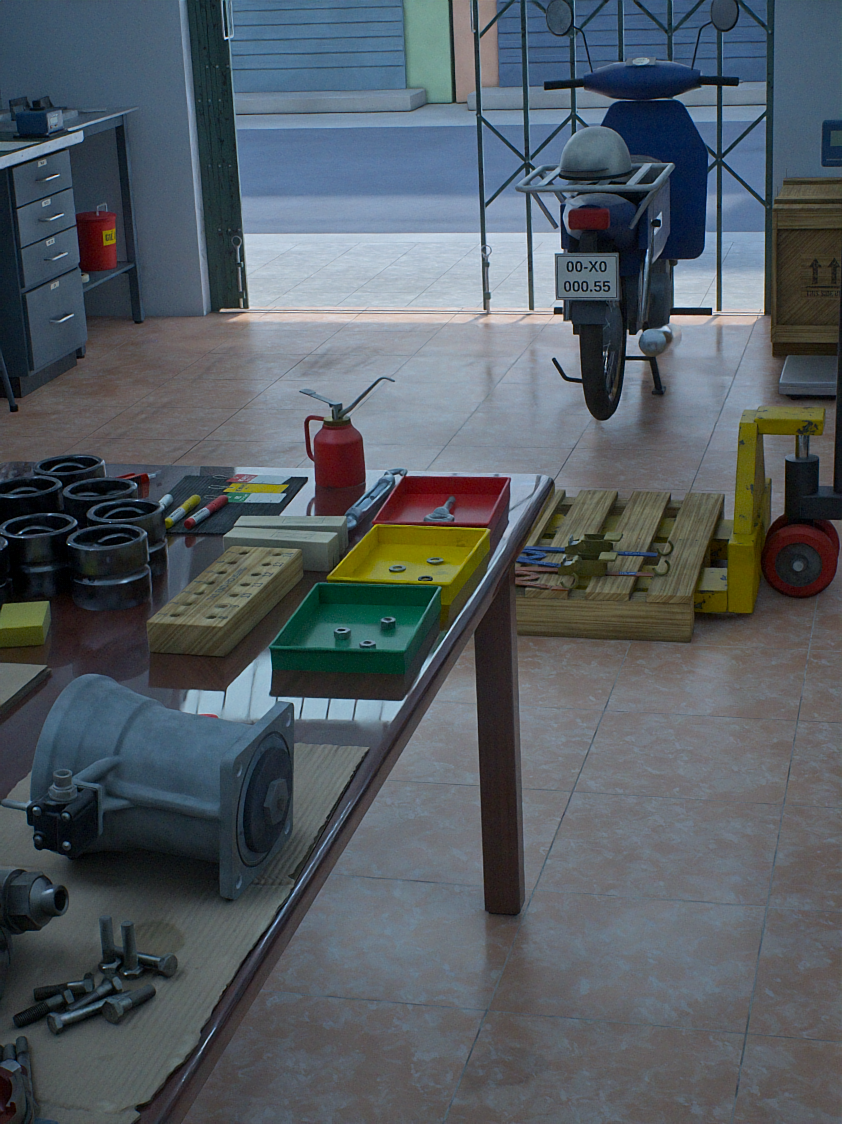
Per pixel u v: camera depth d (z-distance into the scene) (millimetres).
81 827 1892
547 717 4238
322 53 15623
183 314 8345
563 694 4352
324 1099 2949
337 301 8496
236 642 2611
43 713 2426
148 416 6795
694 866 3582
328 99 15259
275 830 2003
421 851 3683
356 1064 3032
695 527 5032
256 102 15398
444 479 3190
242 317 8270
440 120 14531
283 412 6765
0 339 7050
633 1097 2919
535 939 3362
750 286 8408
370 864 3644
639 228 6201
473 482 3183
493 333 7774
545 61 15234
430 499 3174
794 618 4724
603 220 5916
